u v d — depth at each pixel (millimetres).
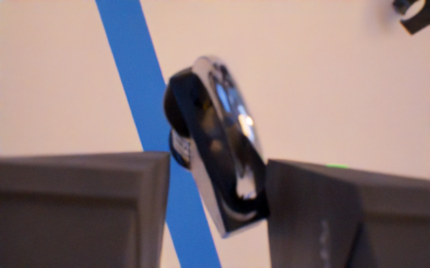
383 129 444
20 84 301
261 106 383
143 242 81
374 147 439
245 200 127
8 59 298
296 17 400
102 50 325
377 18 442
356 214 73
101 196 69
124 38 332
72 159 87
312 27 407
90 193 69
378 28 443
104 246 65
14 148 299
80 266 62
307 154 403
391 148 449
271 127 387
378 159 441
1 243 64
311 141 406
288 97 395
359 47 432
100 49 324
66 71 314
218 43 366
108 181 70
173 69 348
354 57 429
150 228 94
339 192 82
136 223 71
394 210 70
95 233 66
